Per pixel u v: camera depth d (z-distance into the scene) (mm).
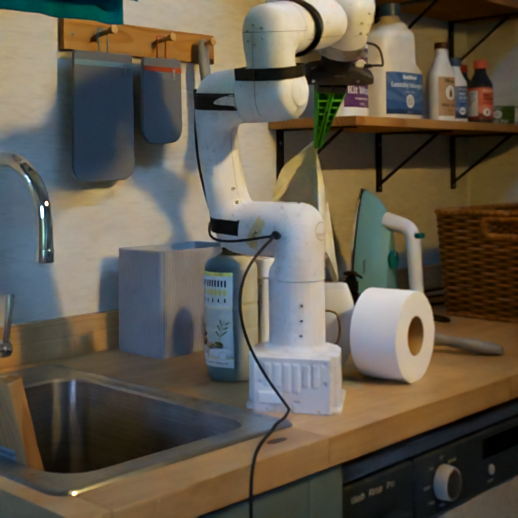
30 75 1635
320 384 1252
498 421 1543
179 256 1654
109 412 1425
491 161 2628
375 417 1240
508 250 1968
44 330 1624
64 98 1685
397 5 2173
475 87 2422
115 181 1765
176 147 1877
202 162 1375
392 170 2411
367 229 2045
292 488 1118
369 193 2072
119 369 1552
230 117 1333
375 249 2028
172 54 1851
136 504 933
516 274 1962
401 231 2008
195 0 1921
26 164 1312
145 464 1039
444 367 1544
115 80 1715
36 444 1055
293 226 1303
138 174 1805
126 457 1392
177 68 1825
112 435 1417
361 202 2072
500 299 1988
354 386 1416
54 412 1465
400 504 1333
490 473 1507
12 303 1471
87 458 1456
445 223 2069
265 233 1328
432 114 2290
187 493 982
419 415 1294
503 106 2537
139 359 1632
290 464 1099
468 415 1507
